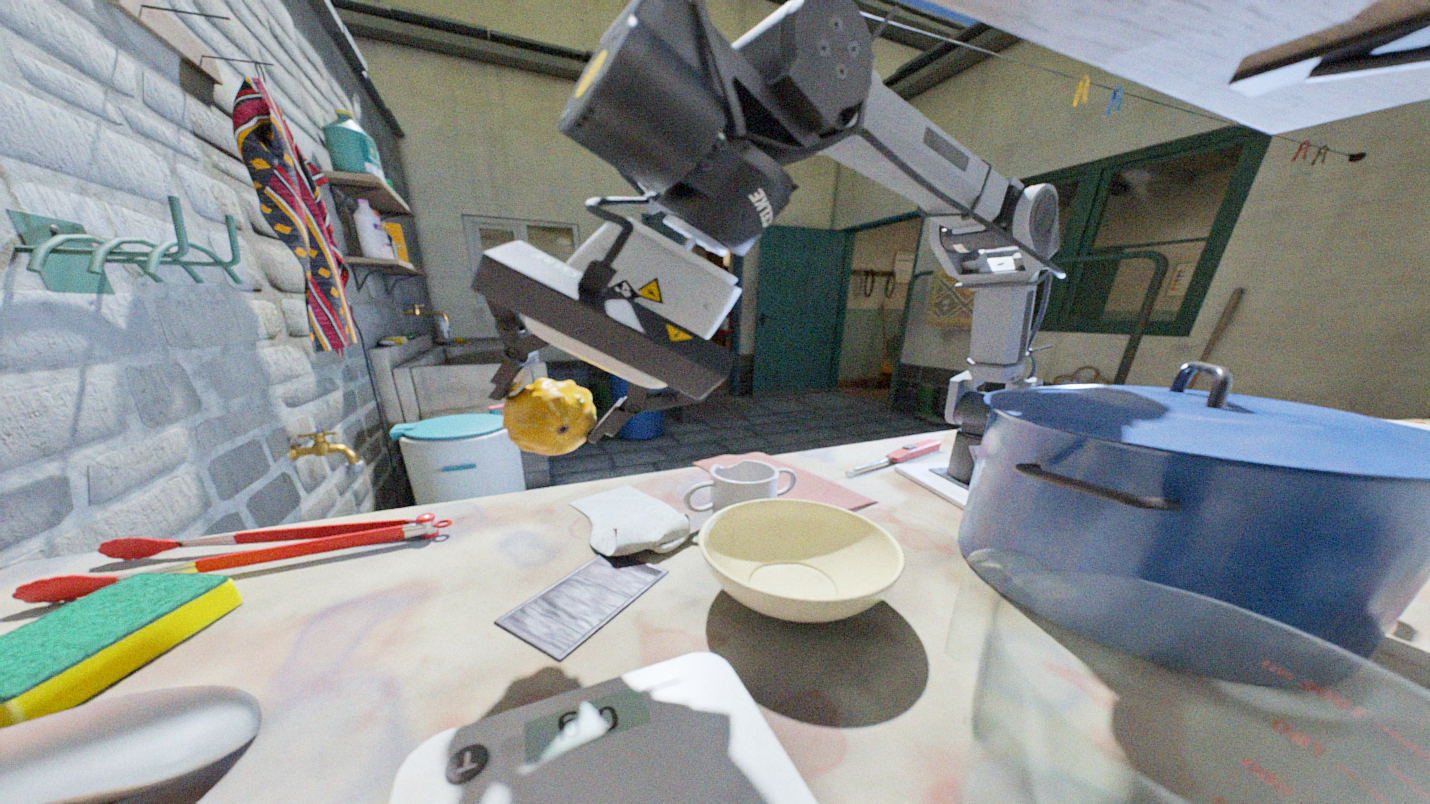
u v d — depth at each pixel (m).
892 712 0.247
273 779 0.210
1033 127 2.579
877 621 0.320
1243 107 0.208
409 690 0.259
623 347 0.201
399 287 2.258
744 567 0.365
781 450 2.691
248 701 0.246
